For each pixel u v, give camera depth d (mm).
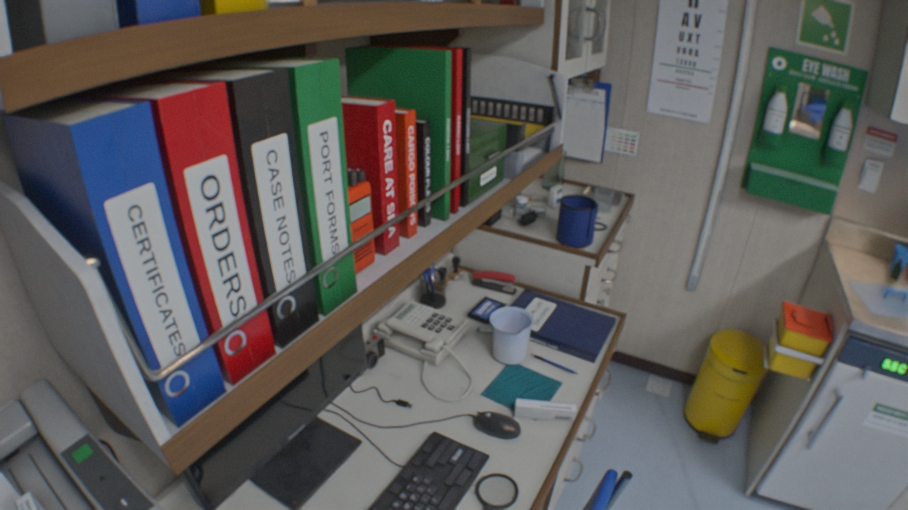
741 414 1799
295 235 538
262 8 480
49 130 320
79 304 348
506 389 1159
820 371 1265
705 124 1656
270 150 471
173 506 819
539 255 1505
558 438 1022
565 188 1925
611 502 879
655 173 1846
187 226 408
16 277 514
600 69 1762
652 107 1731
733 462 1752
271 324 553
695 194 1794
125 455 729
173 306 414
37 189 413
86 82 327
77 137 295
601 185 1991
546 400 1124
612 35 1687
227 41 438
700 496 1628
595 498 816
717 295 1919
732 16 1427
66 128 293
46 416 461
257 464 826
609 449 1867
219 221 439
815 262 1620
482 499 875
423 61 756
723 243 1814
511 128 1019
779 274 1733
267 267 512
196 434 437
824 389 1240
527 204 1772
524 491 904
